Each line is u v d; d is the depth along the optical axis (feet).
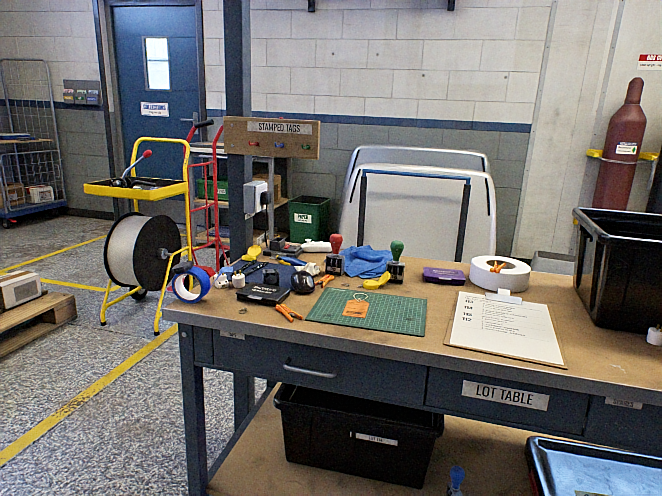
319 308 3.419
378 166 10.923
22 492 4.704
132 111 14.542
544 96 11.151
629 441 2.778
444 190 10.589
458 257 10.482
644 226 3.881
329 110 12.593
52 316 8.028
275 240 4.721
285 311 3.298
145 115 14.461
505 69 11.211
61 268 10.920
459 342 2.992
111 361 7.122
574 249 11.928
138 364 7.072
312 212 12.207
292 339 3.124
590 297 3.413
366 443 3.948
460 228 10.300
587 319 3.467
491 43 11.138
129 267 7.707
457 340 3.017
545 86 11.087
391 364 3.056
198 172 14.524
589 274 3.450
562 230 11.877
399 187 10.837
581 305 3.726
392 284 3.998
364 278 4.093
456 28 11.246
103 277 10.479
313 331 3.089
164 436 5.572
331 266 4.178
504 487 4.080
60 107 14.813
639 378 2.697
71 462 5.116
